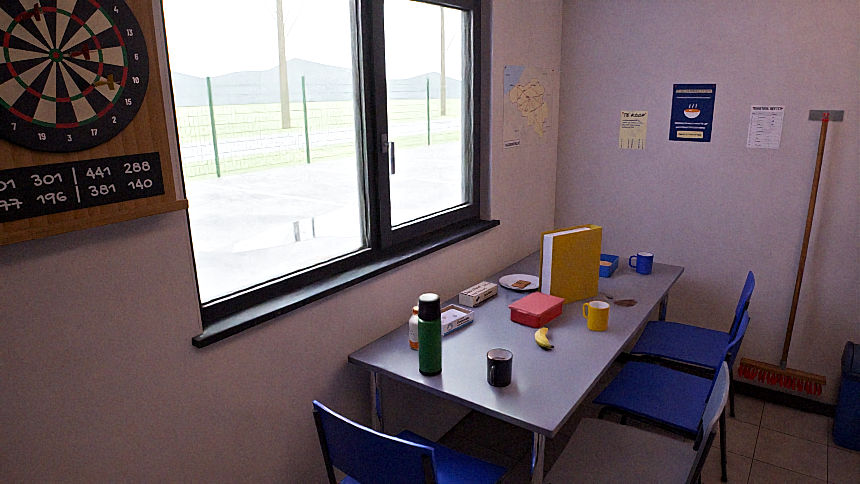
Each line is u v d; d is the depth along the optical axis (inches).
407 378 67.99
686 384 85.46
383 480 55.53
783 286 104.85
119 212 45.78
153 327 52.71
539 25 110.79
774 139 100.08
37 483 45.49
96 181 45.80
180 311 54.89
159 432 54.73
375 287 80.04
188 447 57.81
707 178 108.99
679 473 65.43
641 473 65.76
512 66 103.75
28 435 44.46
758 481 87.61
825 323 101.68
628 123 115.93
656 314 121.87
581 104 121.26
